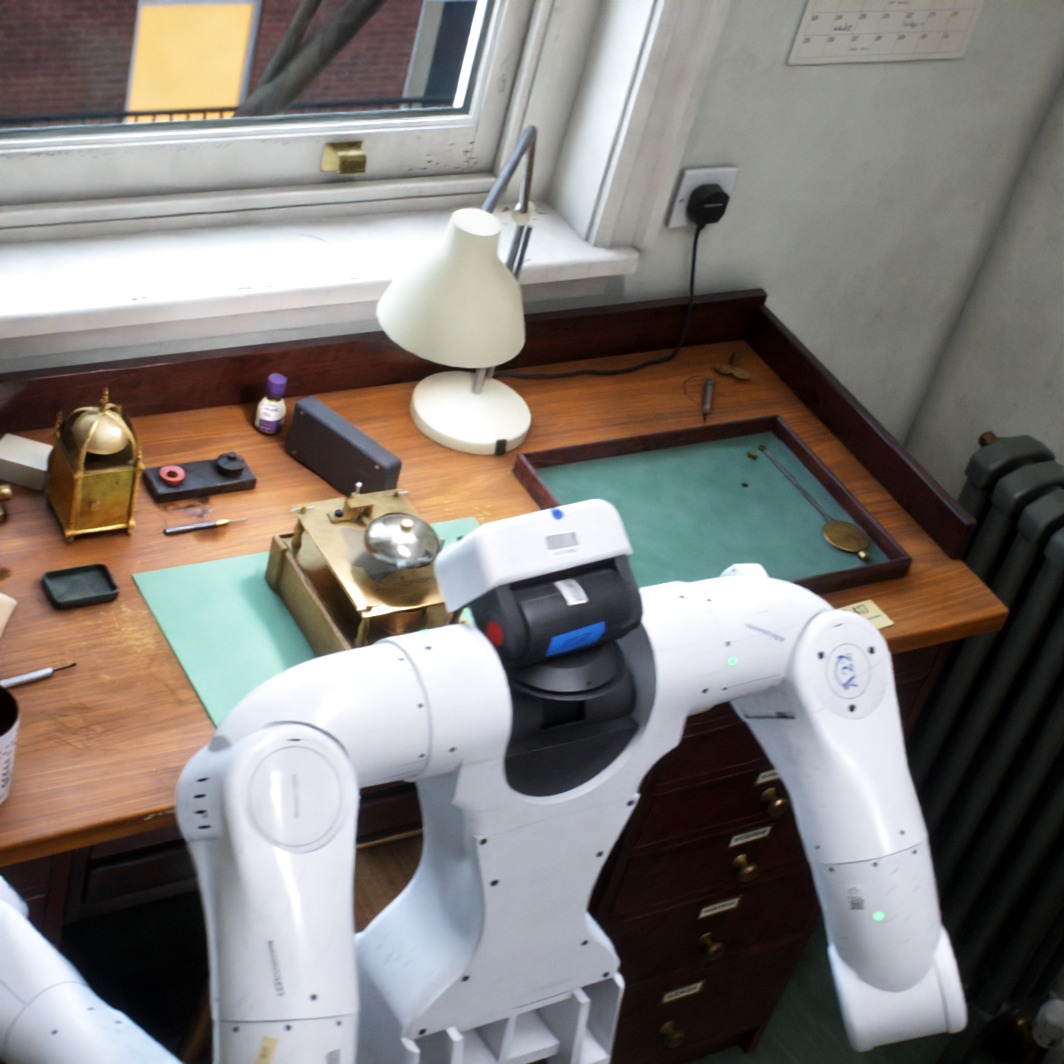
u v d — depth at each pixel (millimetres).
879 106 2752
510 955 1575
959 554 2563
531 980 1608
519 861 1517
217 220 2456
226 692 2082
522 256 2421
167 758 1997
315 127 2478
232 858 1309
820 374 2727
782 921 2867
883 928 1563
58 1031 1410
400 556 2069
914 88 2763
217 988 1309
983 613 2495
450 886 1566
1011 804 2946
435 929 1582
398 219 2574
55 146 2312
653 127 2548
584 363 2718
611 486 2506
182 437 2394
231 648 2133
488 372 2524
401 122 2538
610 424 2622
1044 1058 3201
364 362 2527
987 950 3050
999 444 2903
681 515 2494
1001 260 3052
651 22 2456
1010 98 2874
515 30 2524
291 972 1292
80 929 2990
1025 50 2824
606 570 1483
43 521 2223
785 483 2599
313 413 2363
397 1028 1572
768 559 2466
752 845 2680
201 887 1345
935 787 3082
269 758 1327
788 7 2552
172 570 2206
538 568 1442
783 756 1586
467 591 1445
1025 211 2997
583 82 2587
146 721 2029
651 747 1524
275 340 2489
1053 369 2996
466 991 1571
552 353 2684
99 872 2045
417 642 1421
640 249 2702
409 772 1409
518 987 1604
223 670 2105
